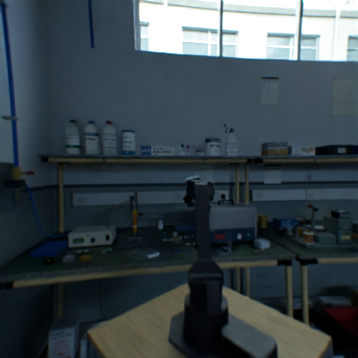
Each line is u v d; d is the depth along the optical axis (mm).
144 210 1812
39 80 1546
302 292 1212
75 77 1706
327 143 2034
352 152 1804
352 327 1639
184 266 1108
